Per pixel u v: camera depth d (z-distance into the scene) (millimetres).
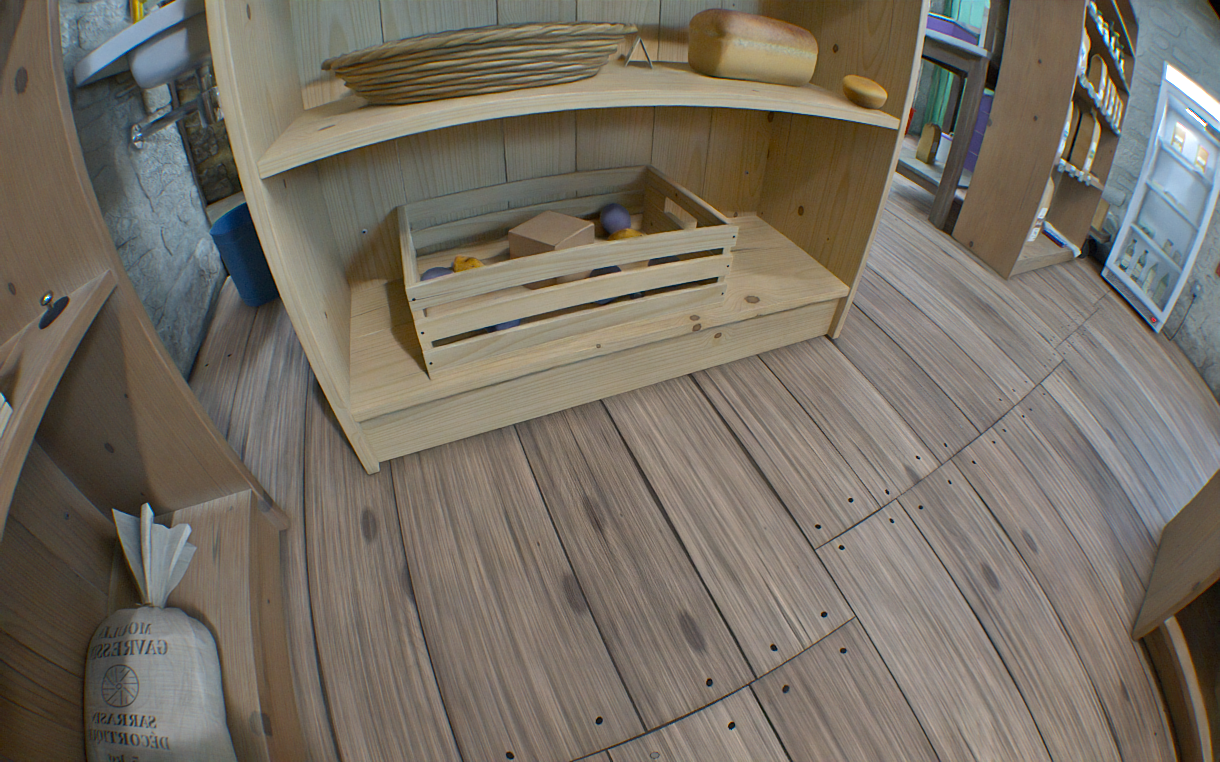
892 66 559
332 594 575
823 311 925
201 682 303
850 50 623
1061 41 607
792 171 920
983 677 448
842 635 541
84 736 191
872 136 679
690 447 775
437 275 735
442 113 408
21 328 224
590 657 541
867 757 410
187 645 321
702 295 767
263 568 533
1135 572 477
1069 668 401
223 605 426
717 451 769
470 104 414
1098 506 620
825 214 876
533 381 751
